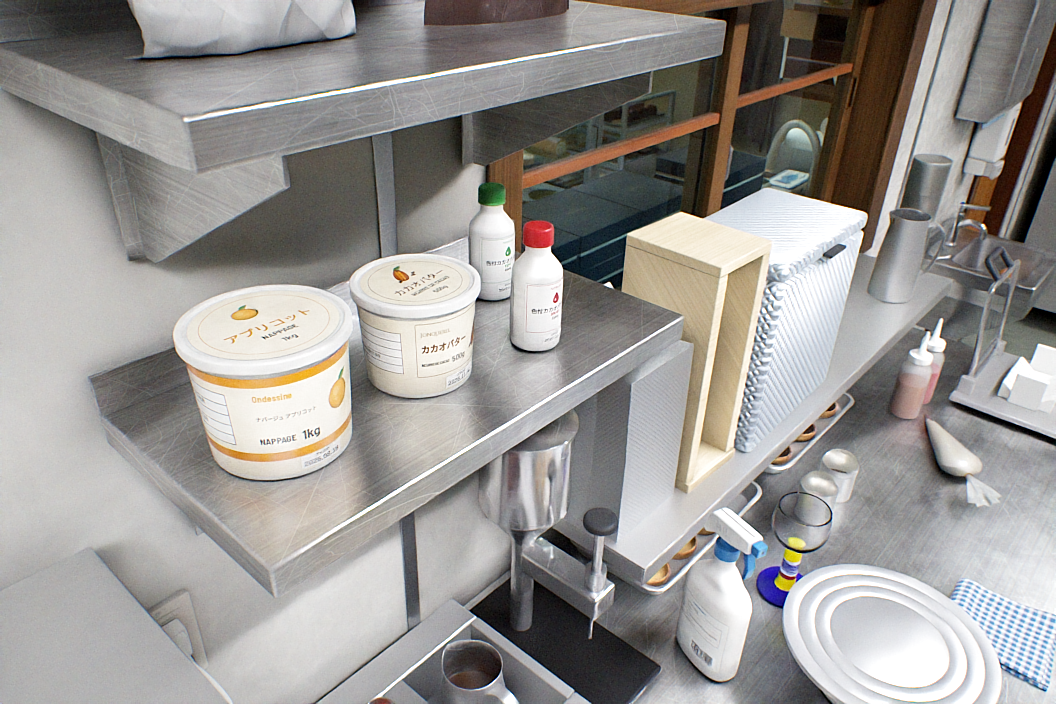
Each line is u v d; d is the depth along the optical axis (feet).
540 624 3.914
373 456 2.113
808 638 3.578
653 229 3.840
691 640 3.763
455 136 2.918
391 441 2.172
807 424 4.820
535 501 3.270
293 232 2.541
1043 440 5.479
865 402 5.830
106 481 2.364
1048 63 10.496
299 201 2.516
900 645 3.558
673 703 3.629
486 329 2.733
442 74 1.619
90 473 2.316
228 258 2.401
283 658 3.245
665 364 3.522
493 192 2.736
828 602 3.763
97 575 2.154
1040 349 6.014
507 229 2.799
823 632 3.609
